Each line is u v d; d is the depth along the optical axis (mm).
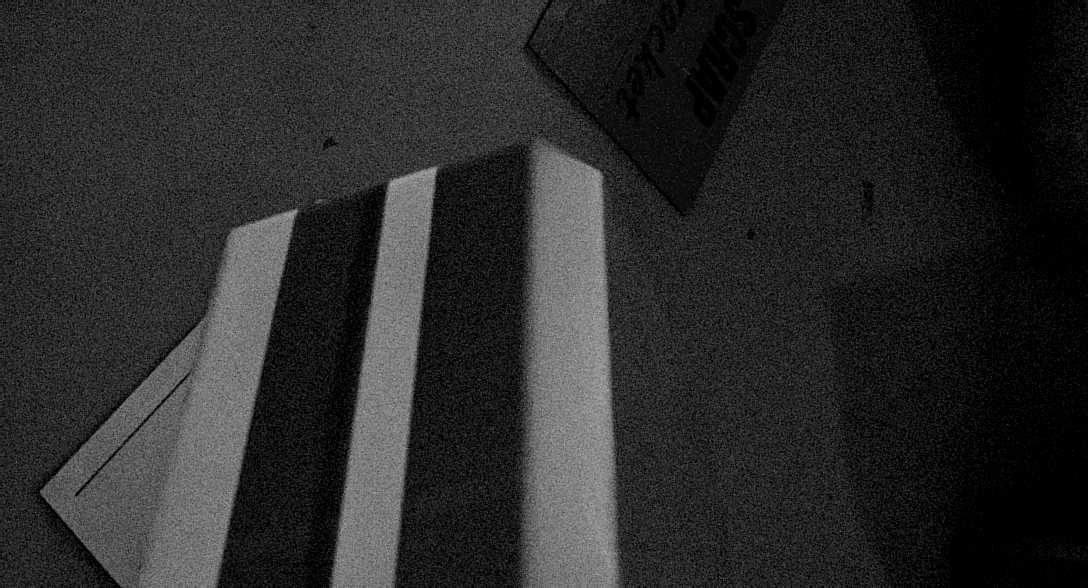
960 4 394
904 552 375
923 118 381
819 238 352
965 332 393
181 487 52
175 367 241
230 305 60
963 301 393
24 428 224
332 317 57
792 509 345
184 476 53
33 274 225
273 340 57
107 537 232
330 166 262
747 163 335
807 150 349
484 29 285
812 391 350
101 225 233
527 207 58
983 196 400
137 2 237
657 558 52
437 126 277
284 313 58
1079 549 367
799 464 346
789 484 344
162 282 240
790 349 344
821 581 352
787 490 343
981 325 399
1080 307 436
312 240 62
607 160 306
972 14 398
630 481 51
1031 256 417
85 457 230
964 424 393
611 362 54
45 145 227
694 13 323
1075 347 434
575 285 56
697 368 323
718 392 328
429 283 57
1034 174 393
